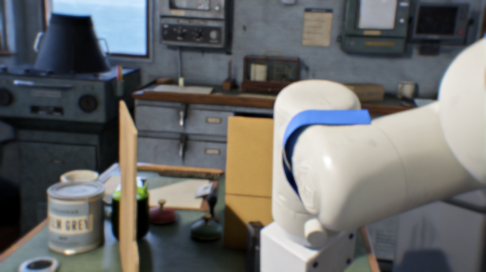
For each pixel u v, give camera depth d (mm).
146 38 3208
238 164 1095
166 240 1159
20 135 2894
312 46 3121
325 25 3085
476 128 252
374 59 3100
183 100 2758
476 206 2177
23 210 2975
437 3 2842
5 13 3101
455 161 399
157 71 3251
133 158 805
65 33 2858
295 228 490
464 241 2235
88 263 1048
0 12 3087
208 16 2960
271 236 518
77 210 1066
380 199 377
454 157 399
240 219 1121
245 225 1123
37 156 2898
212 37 2982
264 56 3041
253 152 1086
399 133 395
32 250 1095
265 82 2991
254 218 1117
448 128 268
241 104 2730
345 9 2972
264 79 3051
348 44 2951
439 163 394
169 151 2840
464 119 257
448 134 269
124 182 974
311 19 3085
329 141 386
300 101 444
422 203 406
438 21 2862
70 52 2837
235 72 3202
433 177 393
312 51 3127
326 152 380
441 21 2860
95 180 1268
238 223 1123
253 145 1083
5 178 3336
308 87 465
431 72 3084
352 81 3140
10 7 3100
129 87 3048
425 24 2872
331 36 3097
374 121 412
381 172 375
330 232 490
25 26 3271
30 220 2984
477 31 3004
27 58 3313
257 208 1112
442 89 276
